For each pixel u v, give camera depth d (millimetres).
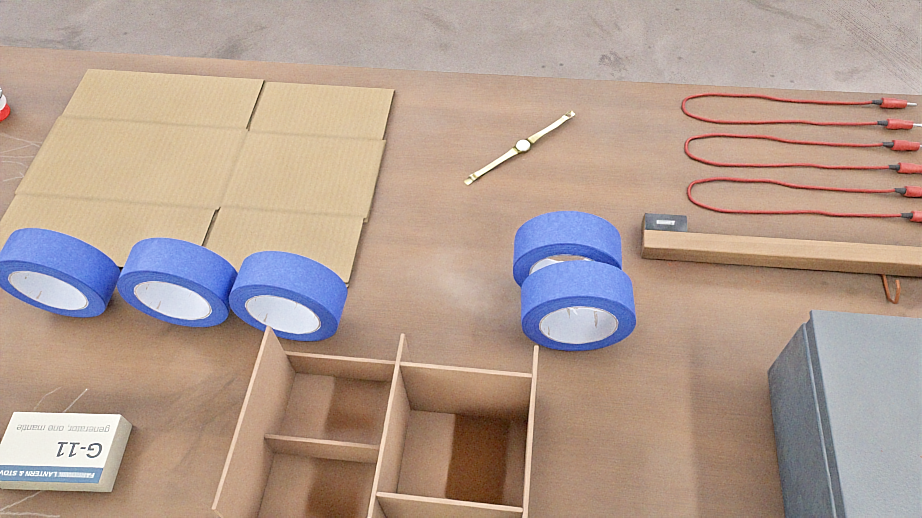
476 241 893
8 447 741
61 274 768
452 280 864
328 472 739
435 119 1009
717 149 959
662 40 2340
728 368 789
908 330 652
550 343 793
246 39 2421
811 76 2224
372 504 612
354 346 821
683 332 814
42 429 750
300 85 1045
